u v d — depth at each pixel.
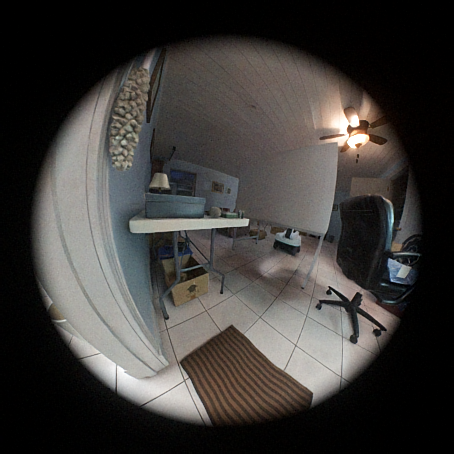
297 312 0.649
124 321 0.161
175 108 0.926
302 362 0.306
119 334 0.152
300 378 0.236
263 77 0.509
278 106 0.808
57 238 0.068
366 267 0.348
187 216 0.391
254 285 1.003
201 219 0.407
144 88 0.093
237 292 0.894
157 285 0.817
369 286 0.323
